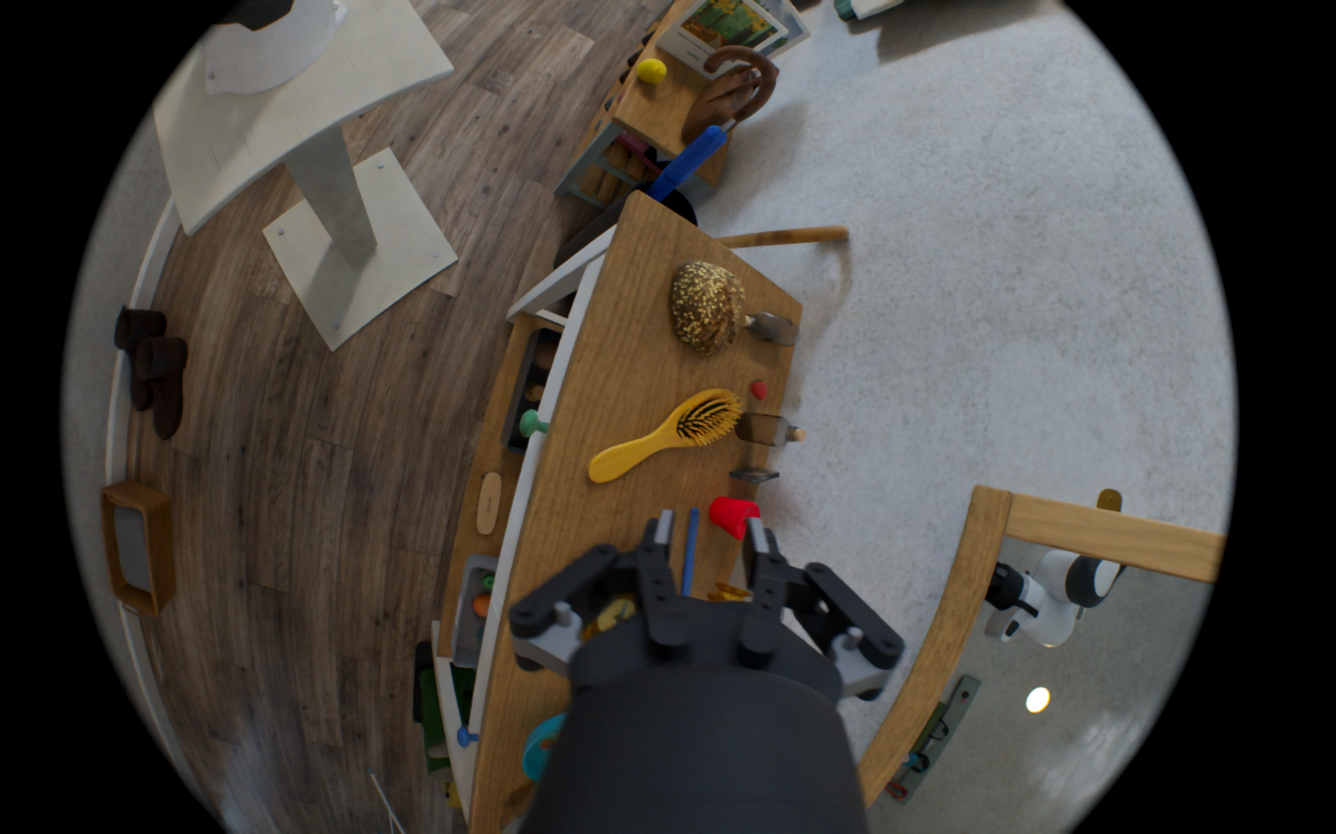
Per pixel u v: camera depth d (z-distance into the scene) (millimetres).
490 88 919
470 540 905
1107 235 189
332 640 848
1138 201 142
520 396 847
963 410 337
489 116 942
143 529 414
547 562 394
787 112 724
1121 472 174
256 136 183
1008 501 259
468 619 908
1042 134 242
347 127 715
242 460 695
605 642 105
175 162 128
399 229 868
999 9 233
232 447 674
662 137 761
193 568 578
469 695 1076
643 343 428
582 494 408
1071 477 221
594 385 403
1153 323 149
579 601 131
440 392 1008
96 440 292
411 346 949
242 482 696
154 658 405
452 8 756
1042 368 264
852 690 94
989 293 326
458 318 1010
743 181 806
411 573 995
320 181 417
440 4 727
